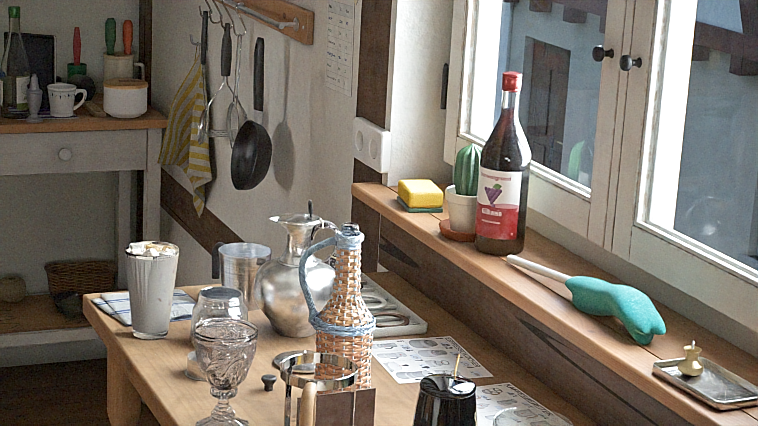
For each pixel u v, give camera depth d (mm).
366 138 3062
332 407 2214
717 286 2206
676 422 2145
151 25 4566
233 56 3872
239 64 3618
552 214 2631
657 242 2341
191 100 4135
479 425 2305
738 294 2162
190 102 4138
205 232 4172
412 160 3035
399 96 2988
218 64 3990
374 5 3035
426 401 2134
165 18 4427
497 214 2586
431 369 2517
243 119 3629
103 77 4706
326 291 2589
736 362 2174
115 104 4339
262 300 2595
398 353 2580
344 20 3182
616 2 2410
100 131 4326
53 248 4784
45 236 4765
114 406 2775
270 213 3678
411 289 2914
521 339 2549
